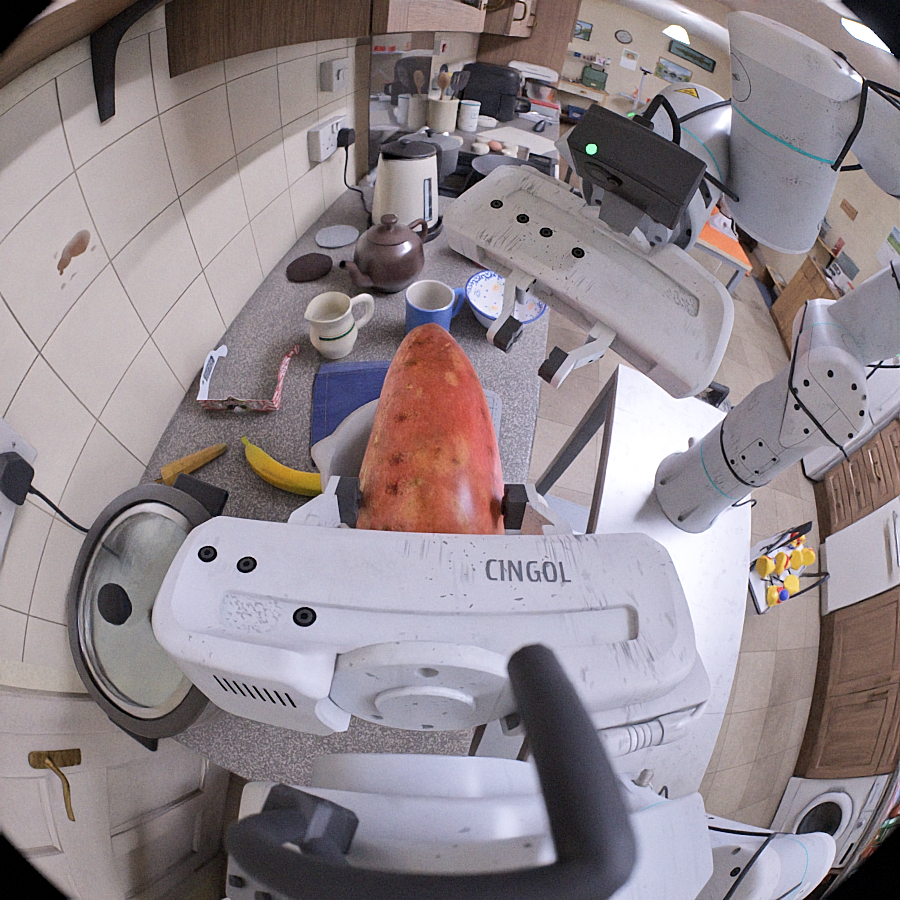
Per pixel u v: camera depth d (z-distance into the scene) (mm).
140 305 421
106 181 256
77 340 319
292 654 92
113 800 294
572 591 129
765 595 1055
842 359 254
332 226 842
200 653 86
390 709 105
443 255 820
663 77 3212
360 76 696
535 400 654
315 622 115
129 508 342
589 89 3574
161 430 549
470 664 93
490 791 63
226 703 102
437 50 1006
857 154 85
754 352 2232
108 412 411
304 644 104
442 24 323
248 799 52
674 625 112
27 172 125
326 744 382
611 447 663
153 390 506
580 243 216
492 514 194
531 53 1534
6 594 209
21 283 195
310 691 90
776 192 166
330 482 189
